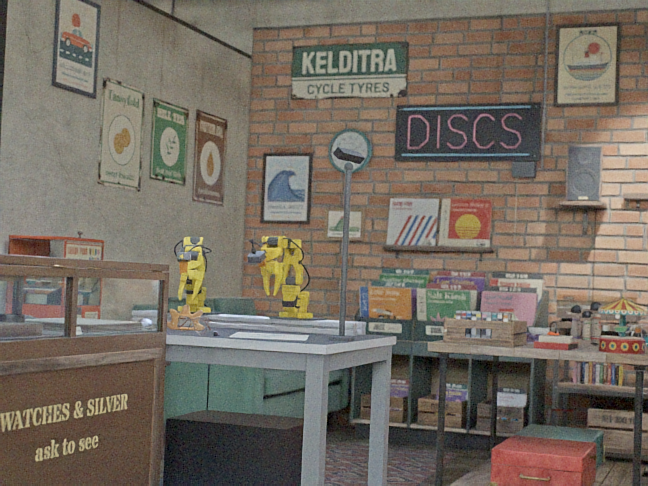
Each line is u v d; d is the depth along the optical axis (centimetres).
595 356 366.4
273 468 308.2
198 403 540.7
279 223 696.0
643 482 522.1
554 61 638.2
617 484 406.6
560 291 630.8
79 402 249.9
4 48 470.2
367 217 676.8
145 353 277.1
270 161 701.3
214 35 721.7
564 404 622.3
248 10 713.3
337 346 285.0
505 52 649.3
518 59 646.2
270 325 339.6
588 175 607.9
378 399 333.5
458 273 647.5
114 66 554.2
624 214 619.5
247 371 532.2
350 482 487.1
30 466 233.0
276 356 282.3
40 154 497.1
